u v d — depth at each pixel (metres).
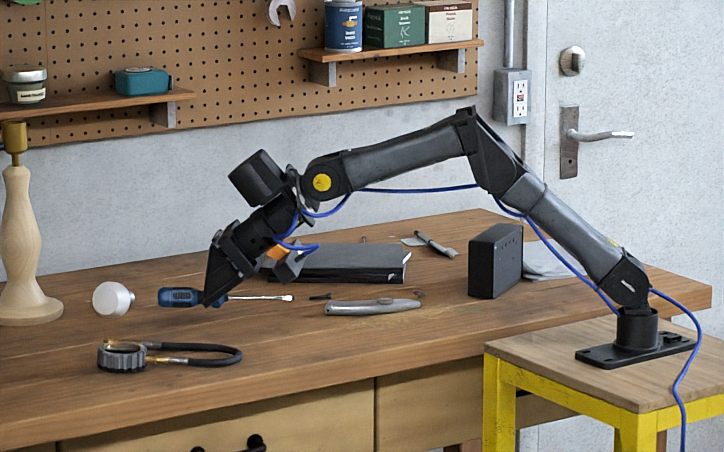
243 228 2.848
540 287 3.214
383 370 2.891
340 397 2.920
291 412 2.877
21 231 3.004
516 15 3.732
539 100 3.790
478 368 3.052
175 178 3.407
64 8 3.200
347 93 3.534
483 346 2.985
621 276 2.822
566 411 3.171
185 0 3.316
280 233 2.840
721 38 4.032
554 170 3.867
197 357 2.851
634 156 3.973
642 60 3.930
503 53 3.735
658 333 2.941
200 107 3.376
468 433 3.069
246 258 2.853
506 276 3.191
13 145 2.979
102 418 2.651
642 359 2.835
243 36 3.392
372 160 2.800
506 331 3.003
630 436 2.681
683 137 4.034
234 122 3.419
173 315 3.062
